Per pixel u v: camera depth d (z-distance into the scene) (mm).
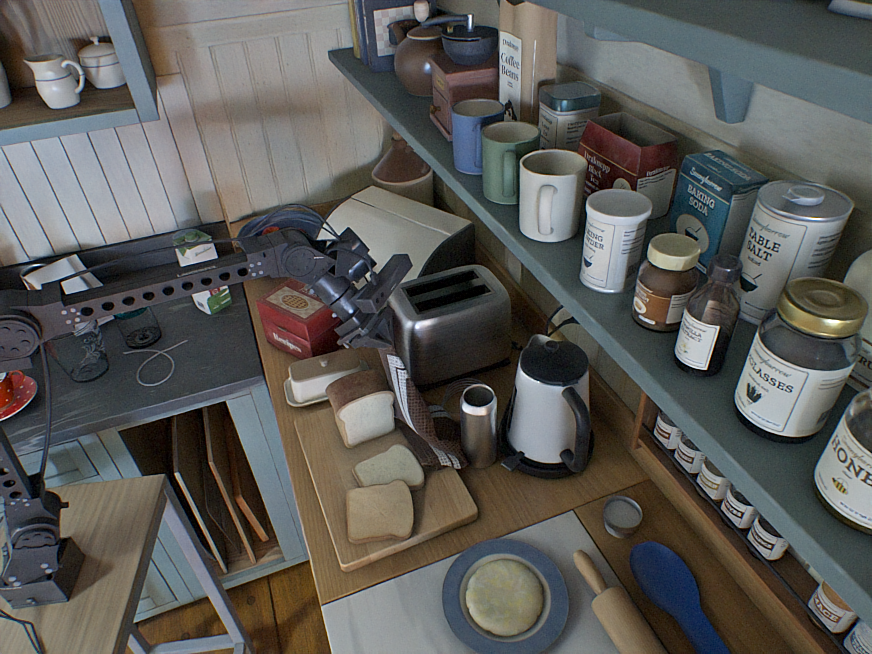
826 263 600
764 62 382
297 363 1314
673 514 1051
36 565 1008
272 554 1890
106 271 1743
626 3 492
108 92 1367
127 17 1200
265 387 1455
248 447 1546
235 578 1833
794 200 586
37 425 1297
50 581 1021
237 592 1941
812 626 763
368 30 1394
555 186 746
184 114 1595
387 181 1729
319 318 1350
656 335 643
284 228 964
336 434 1205
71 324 842
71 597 1066
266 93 1648
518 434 1114
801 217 564
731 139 755
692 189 708
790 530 468
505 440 1178
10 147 1496
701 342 564
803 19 423
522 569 955
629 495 1086
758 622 902
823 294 470
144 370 1421
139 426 1662
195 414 2050
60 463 1377
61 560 1052
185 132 1621
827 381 471
